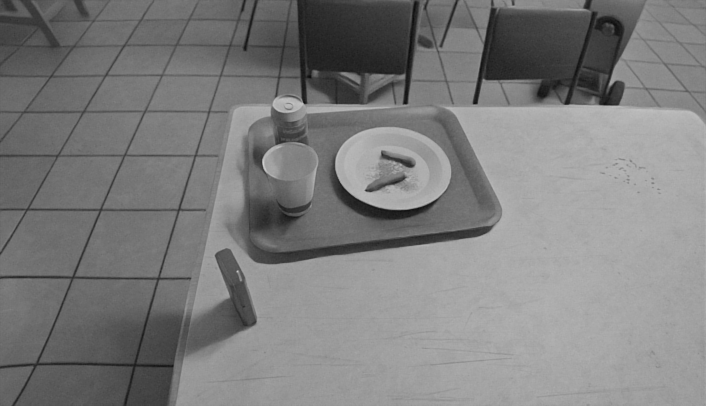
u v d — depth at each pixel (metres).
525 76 1.396
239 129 0.930
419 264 0.733
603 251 0.776
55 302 1.418
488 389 0.604
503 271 0.735
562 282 0.728
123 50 2.448
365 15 1.261
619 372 0.628
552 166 0.917
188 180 1.825
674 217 0.843
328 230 0.764
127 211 1.695
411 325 0.660
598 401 0.598
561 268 0.747
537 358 0.637
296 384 0.592
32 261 1.514
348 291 0.691
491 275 0.728
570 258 0.762
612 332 0.671
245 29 2.670
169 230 1.650
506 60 1.352
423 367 0.619
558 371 0.626
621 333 0.671
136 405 1.230
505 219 0.812
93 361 1.302
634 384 0.616
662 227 0.823
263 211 0.772
